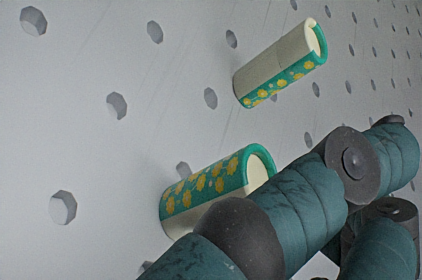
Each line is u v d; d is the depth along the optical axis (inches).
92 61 7.53
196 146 8.93
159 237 7.60
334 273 11.65
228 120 9.96
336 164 3.50
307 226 3.17
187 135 8.82
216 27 10.59
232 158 6.33
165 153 8.24
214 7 10.75
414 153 3.94
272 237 2.96
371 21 19.91
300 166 3.46
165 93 8.66
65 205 6.92
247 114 10.59
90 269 6.48
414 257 3.80
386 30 21.32
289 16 13.74
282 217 3.11
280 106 11.86
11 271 5.66
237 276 2.68
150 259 7.34
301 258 3.17
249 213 3.00
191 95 9.23
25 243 5.88
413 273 3.67
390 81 19.66
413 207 4.17
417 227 4.07
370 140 3.83
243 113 10.48
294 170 3.45
